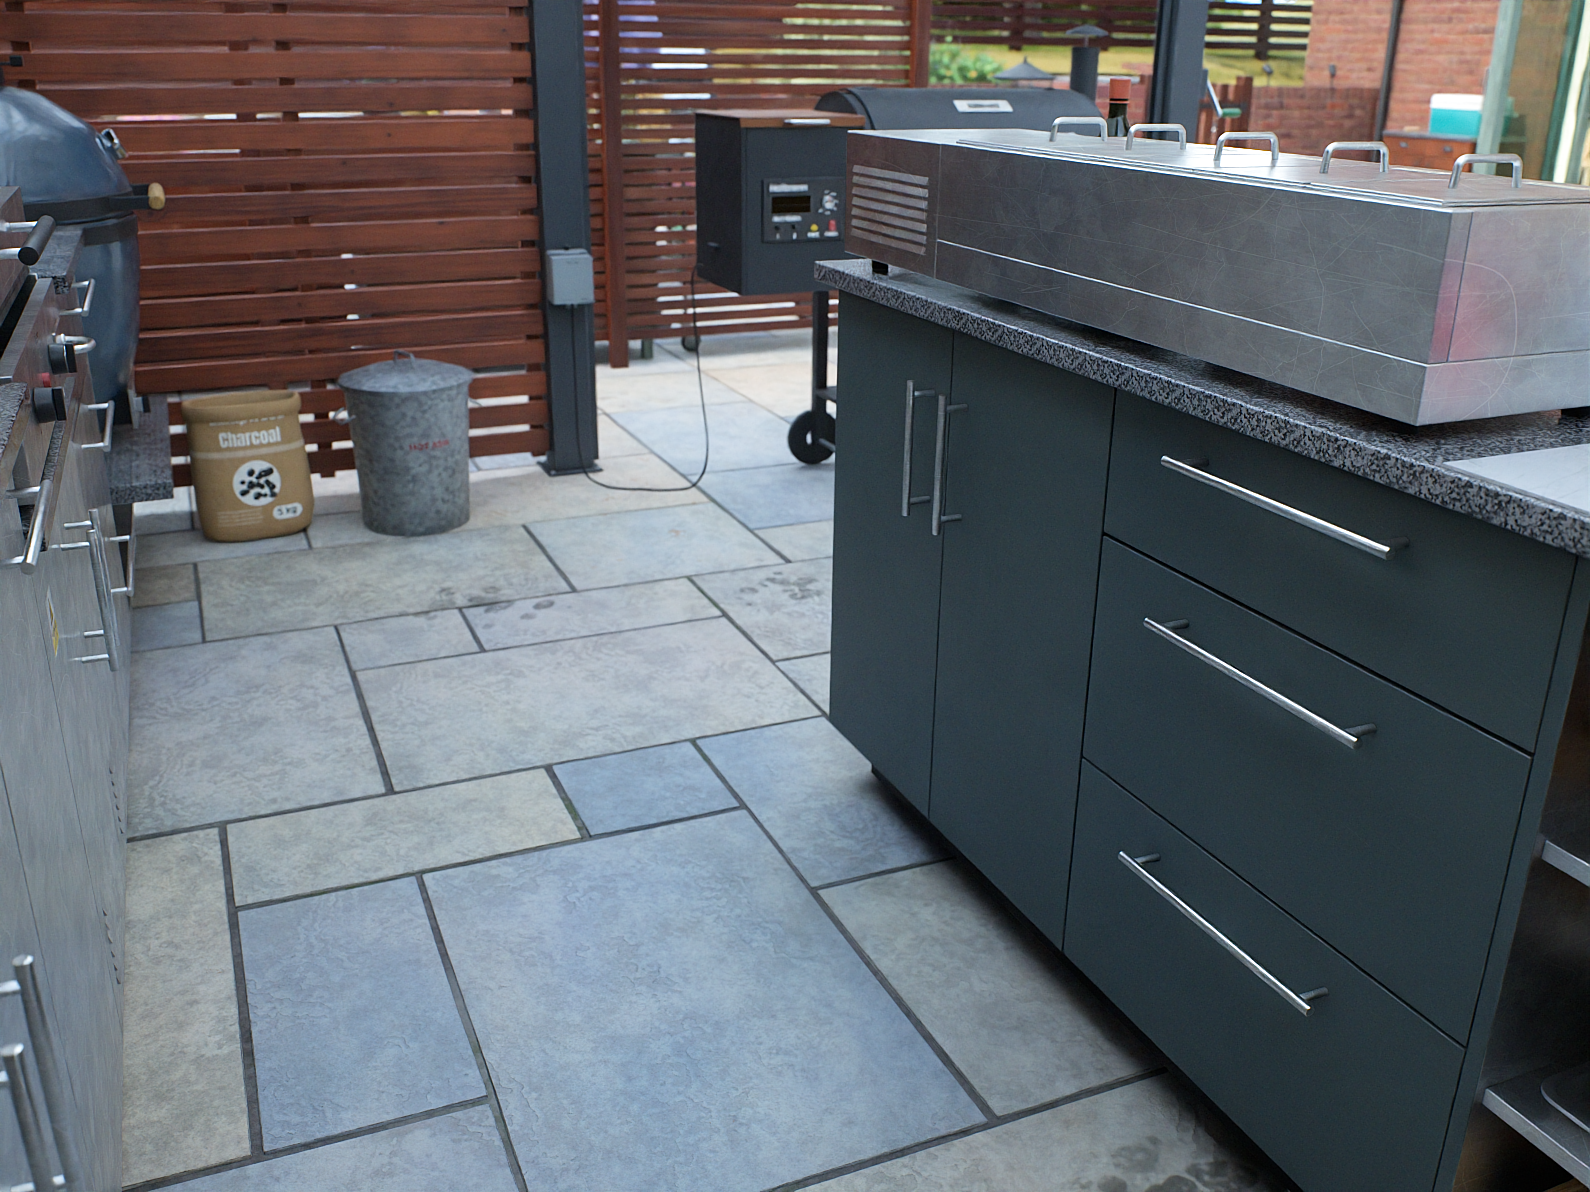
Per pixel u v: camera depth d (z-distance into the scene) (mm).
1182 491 1544
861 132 2137
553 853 2325
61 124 2855
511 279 5560
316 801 2473
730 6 5540
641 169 5704
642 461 4518
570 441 4354
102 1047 1510
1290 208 1337
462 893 2210
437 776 2564
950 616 2077
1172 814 1638
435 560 3634
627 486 4261
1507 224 1197
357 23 3774
